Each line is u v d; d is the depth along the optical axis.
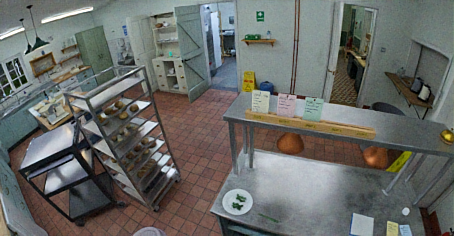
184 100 4.022
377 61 2.643
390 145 0.594
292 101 0.723
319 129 0.702
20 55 2.858
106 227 1.564
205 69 4.141
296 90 3.619
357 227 0.725
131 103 1.352
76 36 4.262
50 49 3.648
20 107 2.787
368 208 0.804
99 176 1.979
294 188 1.014
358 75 3.692
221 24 5.988
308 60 3.200
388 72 2.587
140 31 3.731
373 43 2.524
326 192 0.955
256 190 1.031
